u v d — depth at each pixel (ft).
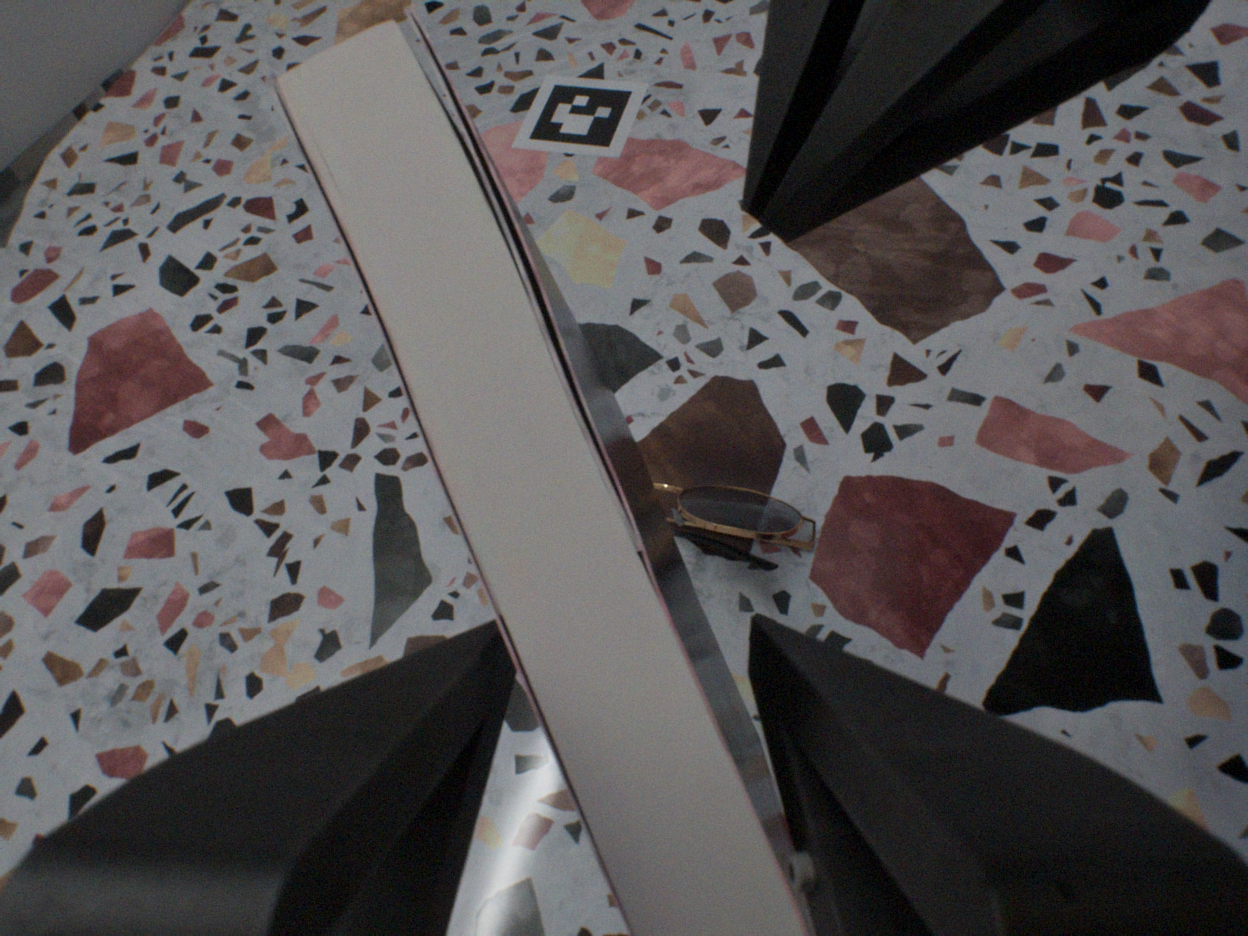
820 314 1.666
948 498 1.450
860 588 1.390
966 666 1.312
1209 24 1.944
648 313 1.713
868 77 0.498
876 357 1.604
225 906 0.219
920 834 0.259
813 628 1.366
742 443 1.544
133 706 1.424
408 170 0.448
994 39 0.466
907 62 0.480
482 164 0.463
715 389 1.607
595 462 0.419
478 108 2.075
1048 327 1.596
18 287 1.940
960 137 0.540
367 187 0.449
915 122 0.537
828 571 1.410
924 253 1.712
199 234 1.963
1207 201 1.700
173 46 2.335
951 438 1.505
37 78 2.148
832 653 0.397
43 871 0.225
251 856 0.230
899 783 0.273
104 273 1.933
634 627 0.406
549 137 1.996
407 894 0.351
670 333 1.682
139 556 1.563
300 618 1.469
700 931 0.386
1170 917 0.217
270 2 2.390
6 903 0.220
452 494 0.423
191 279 1.895
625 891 0.391
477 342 0.432
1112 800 0.257
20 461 1.699
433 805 0.381
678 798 0.394
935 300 1.653
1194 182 1.727
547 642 0.409
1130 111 1.840
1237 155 1.749
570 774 0.400
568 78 2.093
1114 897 0.220
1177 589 1.335
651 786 0.396
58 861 0.227
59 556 1.582
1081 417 1.498
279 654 1.441
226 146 2.106
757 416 1.569
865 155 0.525
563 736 0.402
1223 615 1.309
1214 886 0.221
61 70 2.191
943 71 0.477
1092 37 0.509
